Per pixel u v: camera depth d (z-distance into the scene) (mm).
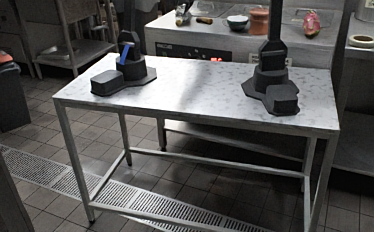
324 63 1393
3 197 872
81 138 2247
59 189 1831
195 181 1853
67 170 1965
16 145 2201
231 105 1156
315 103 1150
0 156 840
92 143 2194
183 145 2144
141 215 1484
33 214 1683
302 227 1563
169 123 2031
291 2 1883
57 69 3284
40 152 2127
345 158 1673
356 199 1703
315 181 1824
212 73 1390
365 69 1928
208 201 1722
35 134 2306
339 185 1792
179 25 1639
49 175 1932
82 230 1587
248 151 2070
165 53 1688
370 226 1556
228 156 2034
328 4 1810
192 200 1731
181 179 1871
